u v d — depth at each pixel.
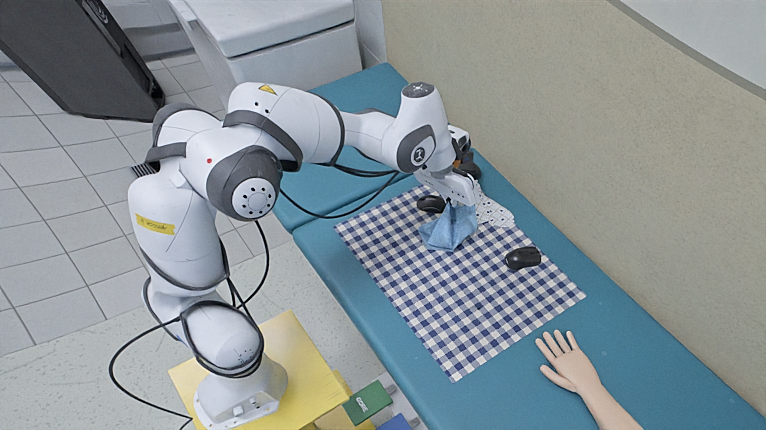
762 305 1.040
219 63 1.684
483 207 1.419
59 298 2.021
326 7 1.617
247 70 1.598
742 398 1.155
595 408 1.076
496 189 1.465
